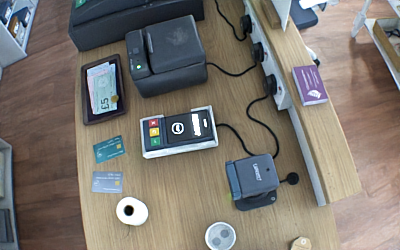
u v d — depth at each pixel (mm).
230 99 747
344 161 511
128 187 674
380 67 1802
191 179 672
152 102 761
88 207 659
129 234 628
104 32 805
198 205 646
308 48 1768
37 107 1882
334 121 546
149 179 679
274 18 630
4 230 1362
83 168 701
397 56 1493
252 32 753
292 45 627
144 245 616
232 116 728
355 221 1412
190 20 698
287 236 600
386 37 1553
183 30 686
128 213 623
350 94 1733
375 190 1467
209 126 676
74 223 1532
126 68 813
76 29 762
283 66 605
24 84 1986
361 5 2066
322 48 1892
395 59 1536
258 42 695
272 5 647
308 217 612
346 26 1968
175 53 659
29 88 1963
